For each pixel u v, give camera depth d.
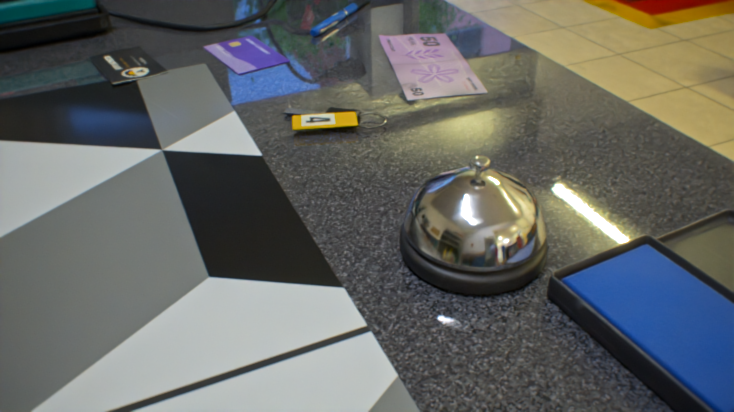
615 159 0.463
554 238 0.389
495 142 0.486
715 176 0.442
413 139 0.492
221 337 0.323
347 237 0.393
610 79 2.788
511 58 0.619
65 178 0.449
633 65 2.908
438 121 0.515
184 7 0.764
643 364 0.294
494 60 0.616
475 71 0.595
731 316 0.313
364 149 0.481
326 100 0.550
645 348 0.298
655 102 2.599
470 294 0.350
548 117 0.518
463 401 0.292
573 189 0.432
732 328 0.307
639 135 0.491
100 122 0.518
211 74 0.593
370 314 0.339
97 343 0.321
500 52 0.632
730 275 0.354
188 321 0.333
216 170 0.455
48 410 0.289
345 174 0.452
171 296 0.349
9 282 0.360
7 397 0.295
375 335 0.326
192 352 0.315
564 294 0.331
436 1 0.766
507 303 0.344
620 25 3.333
